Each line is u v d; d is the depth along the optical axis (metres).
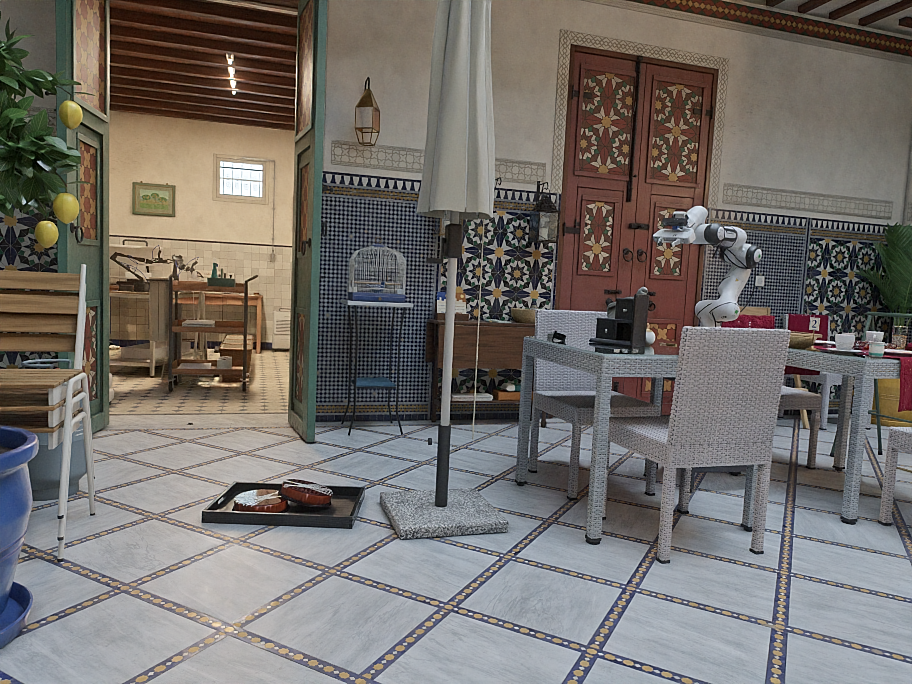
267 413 4.755
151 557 2.268
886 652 1.876
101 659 1.661
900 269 5.357
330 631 1.846
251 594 2.038
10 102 1.585
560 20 4.778
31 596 1.856
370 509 2.851
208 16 4.915
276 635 1.812
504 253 4.828
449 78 2.531
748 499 2.795
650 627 1.953
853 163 5.679
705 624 1.987
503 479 3.395
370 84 4.432
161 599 1.981
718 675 1.721
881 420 5.418
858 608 2.140
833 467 3.920
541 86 4.786
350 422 4.588
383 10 4.409
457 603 2.044
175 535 2.468
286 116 8.122
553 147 4.856
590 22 4.847
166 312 5.356
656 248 5.203
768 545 2.654
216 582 2.106
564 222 4.942
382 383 4.267
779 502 3.230
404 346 4.679
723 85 5.223
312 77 3.780
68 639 1.744
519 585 2.189
